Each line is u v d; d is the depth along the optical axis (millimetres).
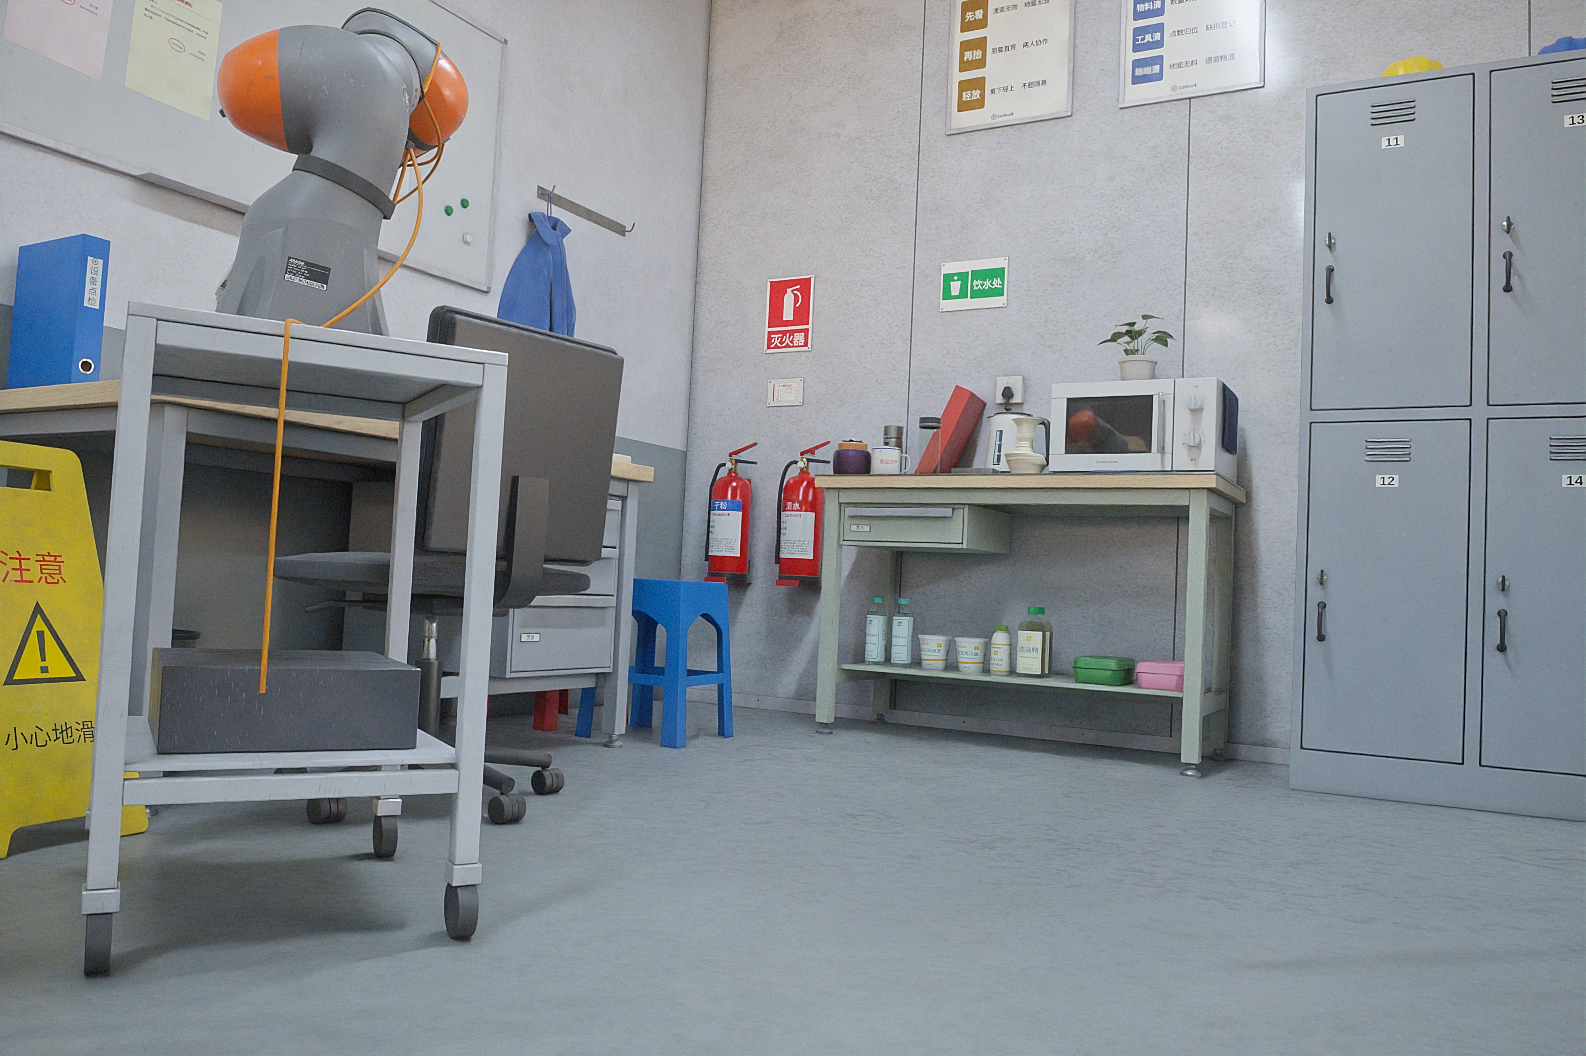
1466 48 3284
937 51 4115
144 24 2629
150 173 2603
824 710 3625
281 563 2189
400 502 1814
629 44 4181
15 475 2424
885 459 3623
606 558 3078
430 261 3389
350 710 1431
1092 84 3827
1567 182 2709
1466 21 3288
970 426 3890
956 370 4001
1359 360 2912
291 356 1330
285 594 3001
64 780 1761
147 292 2665
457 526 2012
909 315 4103
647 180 4289
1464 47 3287
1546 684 2668
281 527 2988
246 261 1477
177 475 2026
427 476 1986
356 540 3055
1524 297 2740
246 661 1447
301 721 1402
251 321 1307
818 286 4293
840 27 4319
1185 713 3092
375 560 2038
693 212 4546
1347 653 2882
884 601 3988
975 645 3576
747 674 4335
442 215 3424
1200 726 3086
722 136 4551
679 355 4485
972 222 4007
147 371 1254
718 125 4564
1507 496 2732
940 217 4068
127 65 2599
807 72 4377
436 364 1414
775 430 4344
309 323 1430
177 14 2698
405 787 1387
